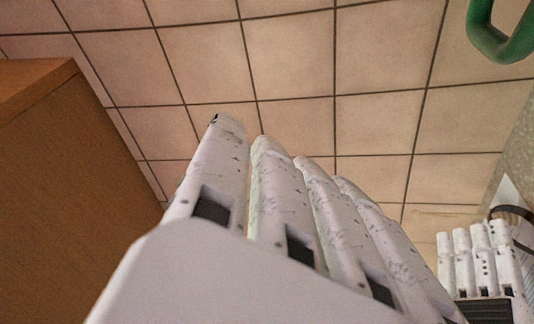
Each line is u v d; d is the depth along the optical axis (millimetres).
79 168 433
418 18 345
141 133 503
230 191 68
